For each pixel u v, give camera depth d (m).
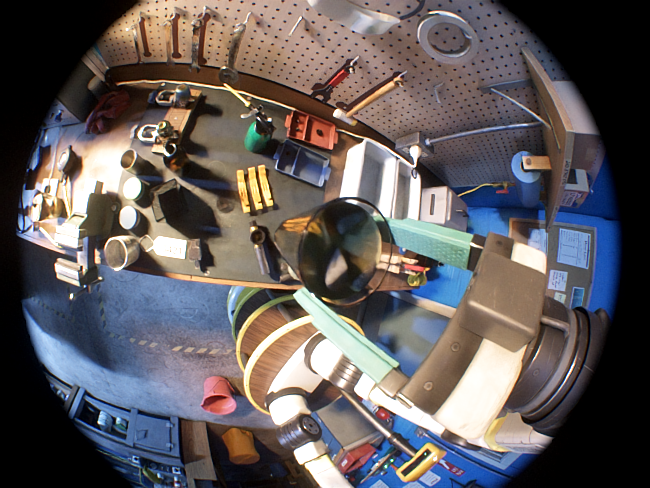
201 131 0.409
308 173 0.576
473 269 0.113
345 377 0.461
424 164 0.718
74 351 0.486
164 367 1.067
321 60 0.306
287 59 0.308
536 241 0.634
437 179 0.825
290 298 0.849
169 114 0.335
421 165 0.740
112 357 0.785
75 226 0.168
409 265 0.670
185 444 0.800
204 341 1.254
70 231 0.153
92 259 0.251
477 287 0.057
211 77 0.351
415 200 0.725
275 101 0.492
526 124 0.209
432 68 0.242
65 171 0.152
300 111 0.541
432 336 1.279
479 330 0.056
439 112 0.380
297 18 0.181
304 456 0.345
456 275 1.150
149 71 0.234
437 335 1.242
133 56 0.139
